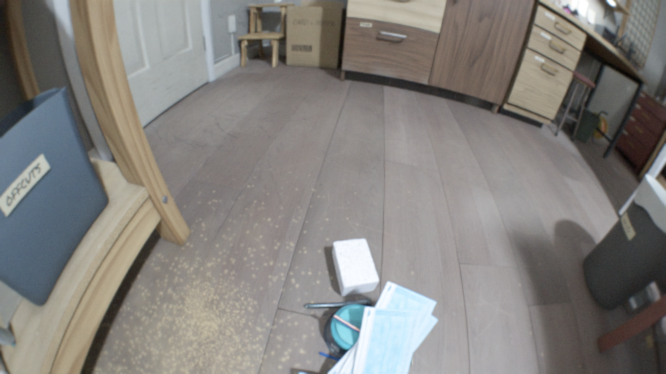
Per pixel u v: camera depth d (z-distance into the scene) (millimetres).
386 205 627
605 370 232
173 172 648
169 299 376
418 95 1291
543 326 371
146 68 756
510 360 327
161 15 717
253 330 368
